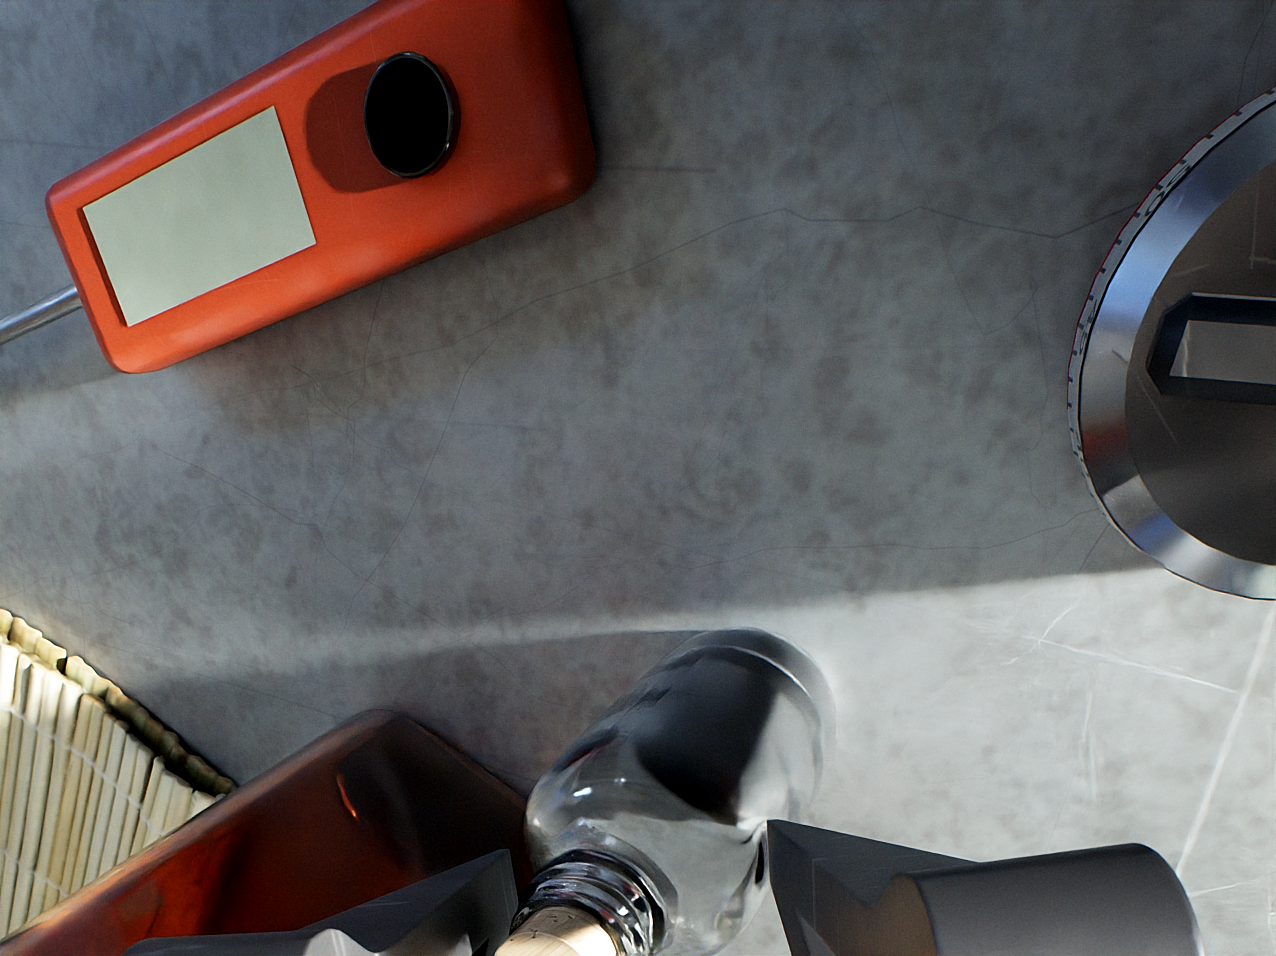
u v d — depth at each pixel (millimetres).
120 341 215
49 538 269
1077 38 150
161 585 262
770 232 176
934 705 203
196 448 239
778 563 202
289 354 220
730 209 177
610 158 180
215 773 283
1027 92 155
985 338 172
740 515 200
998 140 159
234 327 207
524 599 226
